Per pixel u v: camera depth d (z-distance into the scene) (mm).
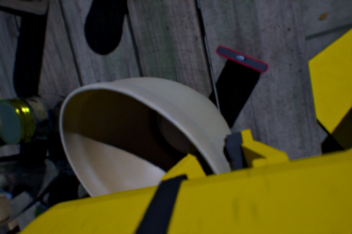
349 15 726
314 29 774
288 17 202
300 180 51
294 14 199
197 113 108
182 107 104
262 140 233
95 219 72
